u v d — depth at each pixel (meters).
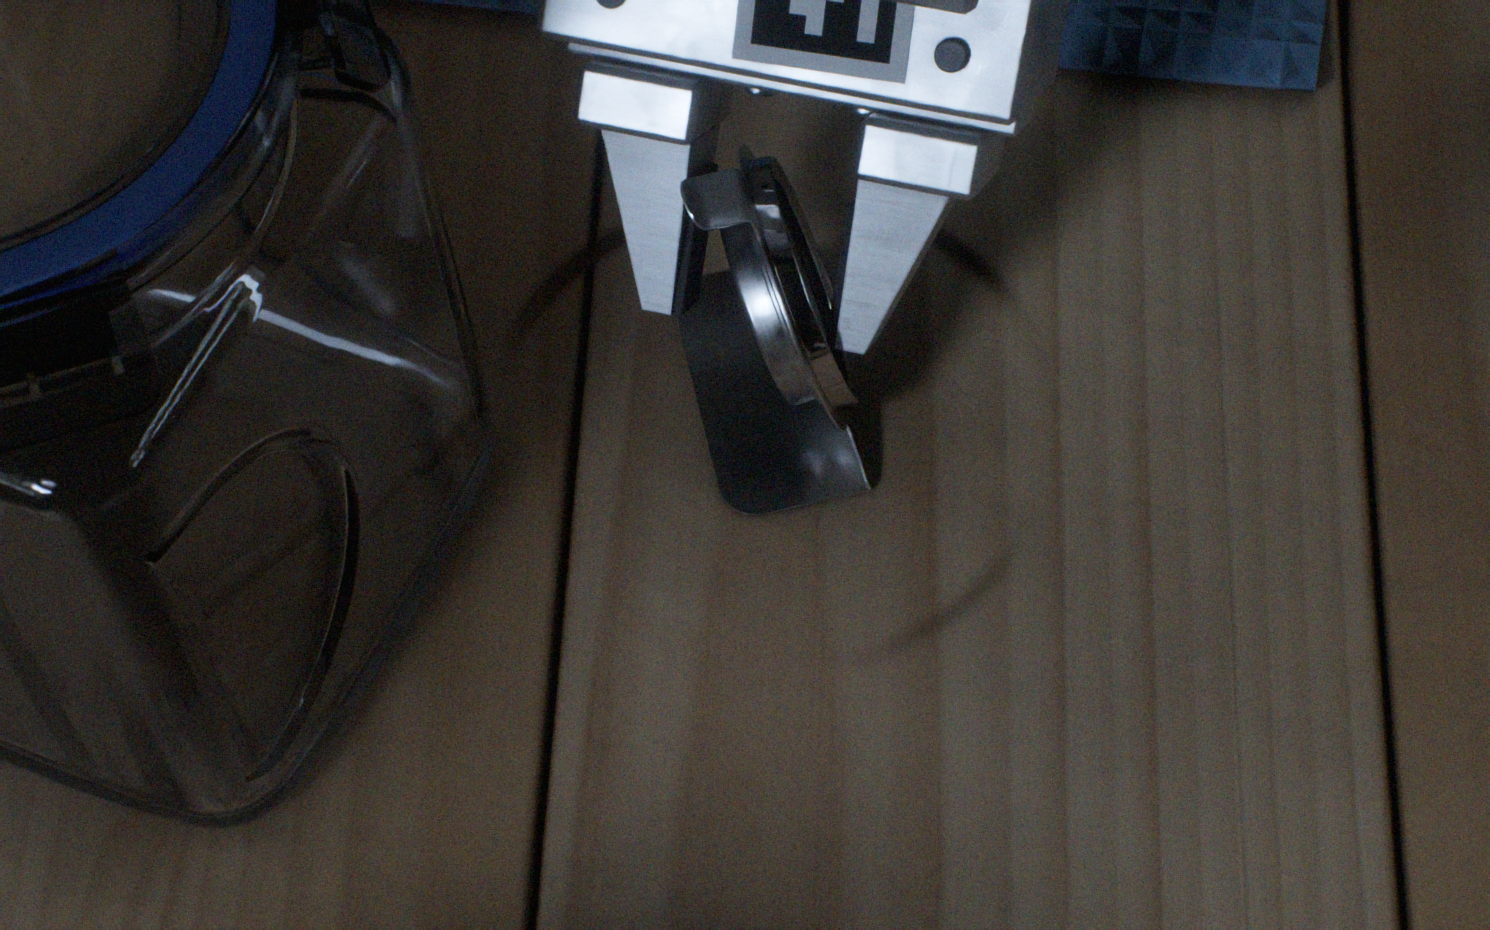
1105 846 0.586
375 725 0.609
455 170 0.680
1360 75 0.677
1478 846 0.582
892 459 0.634
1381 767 0.592
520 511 0.633
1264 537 0.619
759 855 0.590
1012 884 0.583
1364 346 0.645
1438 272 0.649
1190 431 0.633
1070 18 0.682
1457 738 0.593
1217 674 0.604
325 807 0.601
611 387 0.647
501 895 0.589
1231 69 0.673
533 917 0.593
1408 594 0.610
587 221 0.671
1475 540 0.616
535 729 0.607
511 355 0.653
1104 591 0.615
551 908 0.587
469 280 0.664
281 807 0.601
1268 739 0.596
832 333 0.600
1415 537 0.617
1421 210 0.658
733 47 0.569
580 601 0.621
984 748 0.598
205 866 0.596
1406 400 0.633
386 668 0.616
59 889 0.595
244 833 0.599
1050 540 0.621
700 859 0.590
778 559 0.623
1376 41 0.682
